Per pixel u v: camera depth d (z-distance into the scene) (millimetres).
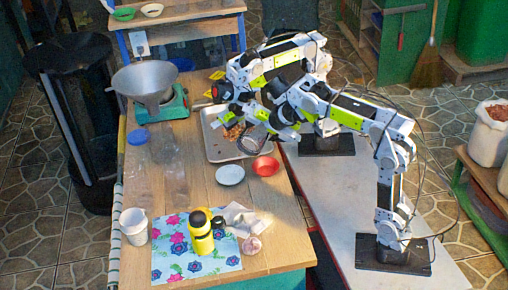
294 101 1201
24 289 2386
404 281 1300
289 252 1406
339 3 4156
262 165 1709
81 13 4666
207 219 1369
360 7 3708
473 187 2466
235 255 1411
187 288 1354
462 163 2505
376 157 1151
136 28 2042
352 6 3854
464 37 3435
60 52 2271
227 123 1486
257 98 2050
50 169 3097
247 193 1609
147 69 1654
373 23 3453
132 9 1964
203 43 3518
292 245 1426
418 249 1367
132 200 1622
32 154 3233
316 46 1429
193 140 1855
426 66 3381
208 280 1351
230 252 1421
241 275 1362
